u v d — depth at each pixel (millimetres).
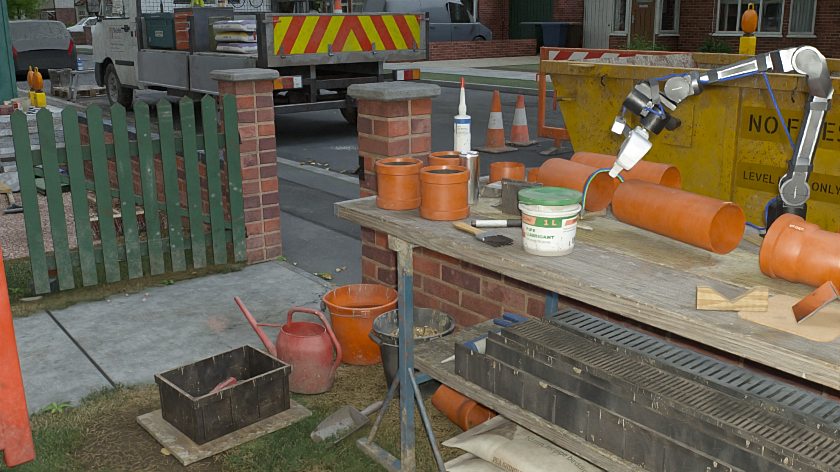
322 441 2456
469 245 1799
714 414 1679
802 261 1452
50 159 3527
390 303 2957
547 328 2156
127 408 2669
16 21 18237
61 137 6621
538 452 2067
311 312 2751
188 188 3881
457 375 2091
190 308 3612
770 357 1245
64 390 2811
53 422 2581
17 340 3255
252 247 4236
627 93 4297
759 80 3677
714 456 1627
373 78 8488
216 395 2409
